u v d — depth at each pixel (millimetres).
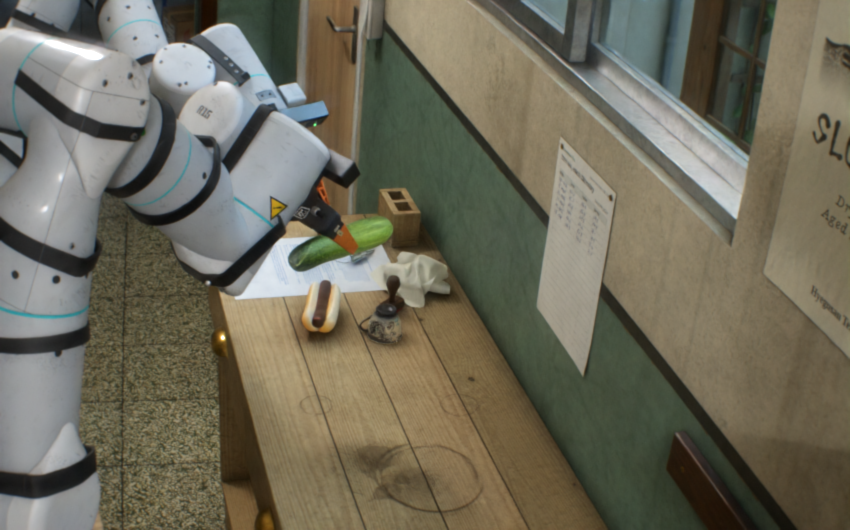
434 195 2462
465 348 2116
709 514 1373
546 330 1904
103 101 994
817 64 1131
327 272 2322
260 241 1359
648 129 1588
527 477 1796
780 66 1201
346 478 1759
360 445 1836
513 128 1995
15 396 1041
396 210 2422
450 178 2349
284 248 2397
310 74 3743
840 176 1109
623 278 1618
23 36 1045
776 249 1230
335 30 3086
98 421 3188
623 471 1646
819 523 1173
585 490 1781
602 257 1677
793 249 1199
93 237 1055
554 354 1876
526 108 1930
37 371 1039
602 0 1785
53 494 1062
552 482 1789
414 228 2434
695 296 1422
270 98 1743
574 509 1734
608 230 1652
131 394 3319
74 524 1110
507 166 2034
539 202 1903
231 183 1308
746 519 1307
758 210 1268
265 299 2211
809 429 1189
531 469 1815
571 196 1771
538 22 1923
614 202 1627
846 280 1109
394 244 2439
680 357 1468
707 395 1404
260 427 1854
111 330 3612
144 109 1043
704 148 1497
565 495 1763
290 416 1888
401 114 2672
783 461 1241
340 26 3285
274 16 4298
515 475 1798
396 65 2688
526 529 1686
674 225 1464
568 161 1774
